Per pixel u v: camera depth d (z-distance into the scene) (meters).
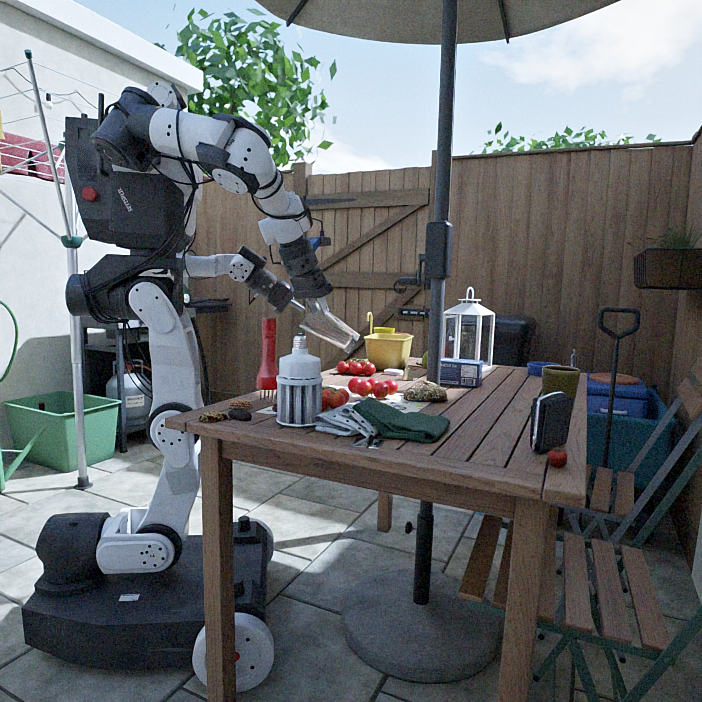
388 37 1.951
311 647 1.394
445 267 1.323
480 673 1.309
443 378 1.483
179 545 1.368
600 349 2.782
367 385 1.226
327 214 3.441
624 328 2.719
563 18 1.788
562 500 0.711
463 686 1.263
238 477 2.628
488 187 2.947
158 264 1.264
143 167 1.081
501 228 2.941
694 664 1.338
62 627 1.229
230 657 1.140
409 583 1.601
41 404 2.814
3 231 2.683
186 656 1.250
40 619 1.241
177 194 1.218
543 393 1.148
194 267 1.592
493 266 2.981
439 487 0.855
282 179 1.071
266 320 1.166
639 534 1.149
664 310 2.624
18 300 2.793
